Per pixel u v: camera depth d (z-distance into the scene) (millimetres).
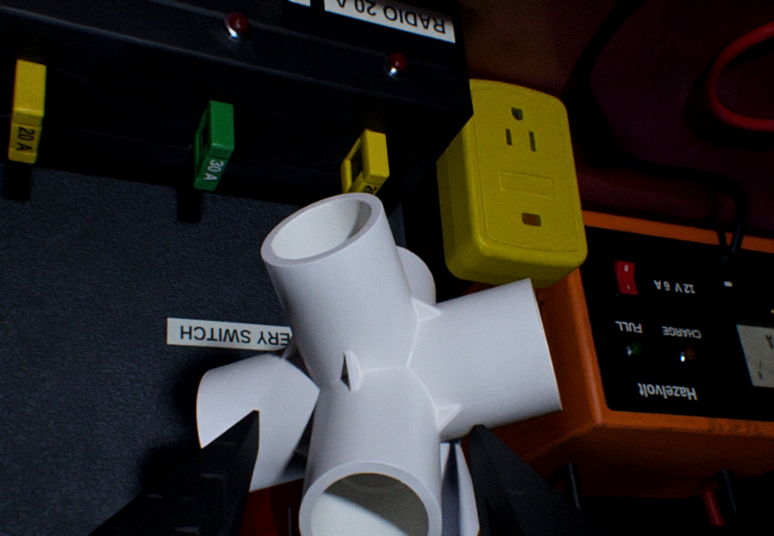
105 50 288
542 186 391
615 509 904
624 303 492
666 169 489
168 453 328
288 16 318
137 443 325
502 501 187
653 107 441
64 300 334
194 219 370
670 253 523
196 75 303
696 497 954
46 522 303
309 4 324
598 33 383
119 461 320
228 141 312
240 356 355
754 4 383
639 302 497
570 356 477
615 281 492
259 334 362
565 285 487
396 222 415
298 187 399
